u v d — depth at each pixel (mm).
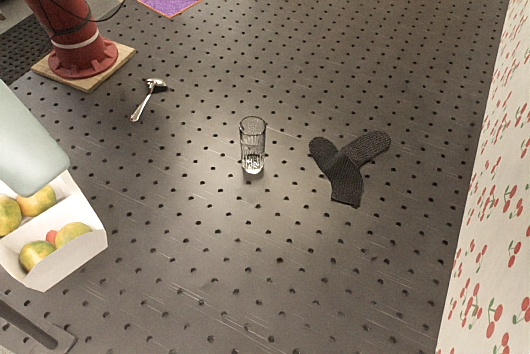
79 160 1028
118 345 755
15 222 805
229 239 893
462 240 867
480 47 1348
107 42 1280
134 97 1178
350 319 790
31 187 503
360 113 1148
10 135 485
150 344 757
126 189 981
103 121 1115
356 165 1017
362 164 1032
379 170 1020
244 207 946
